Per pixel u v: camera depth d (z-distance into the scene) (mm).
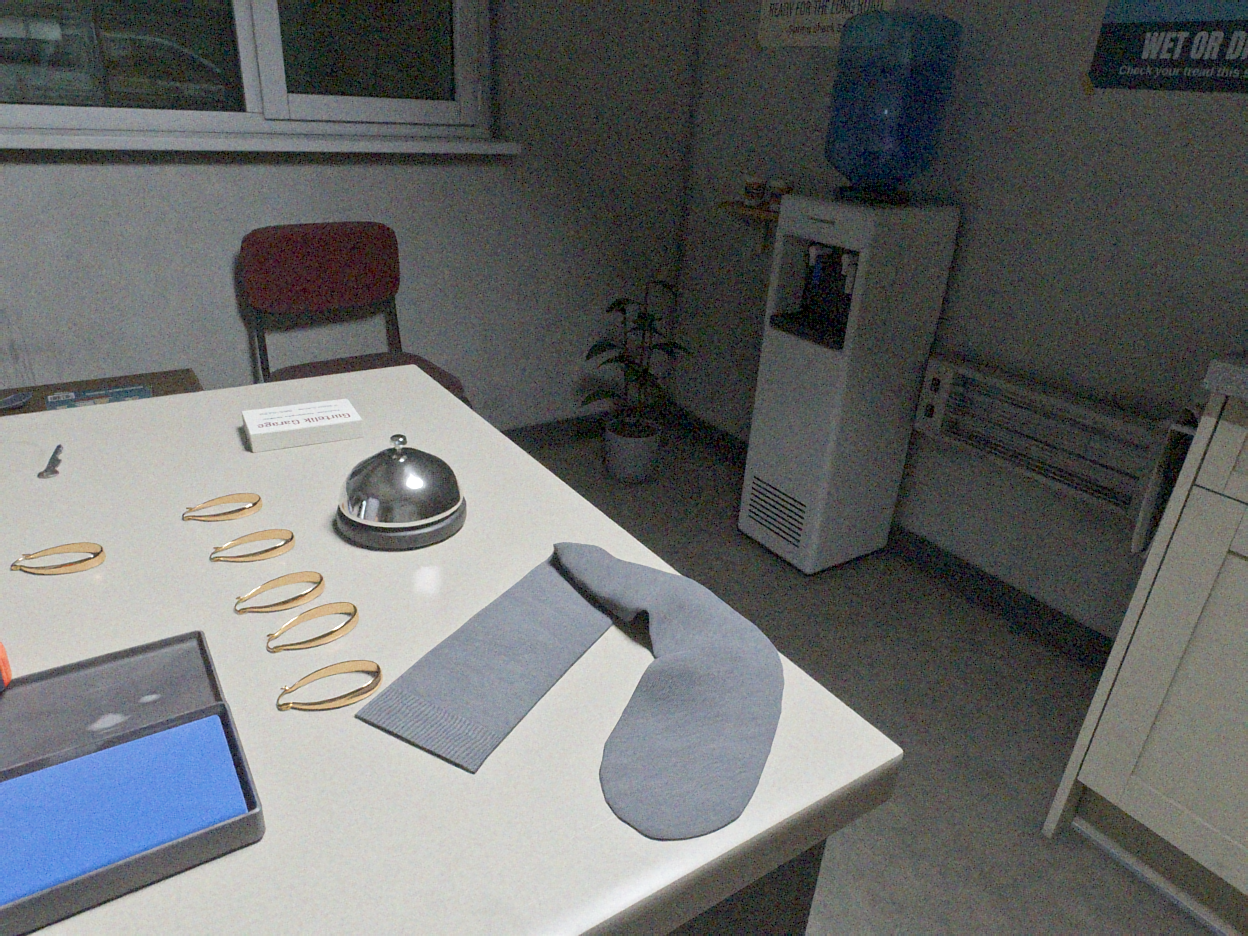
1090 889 1399
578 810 341
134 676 396
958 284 2071
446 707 389
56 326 2015
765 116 2506
